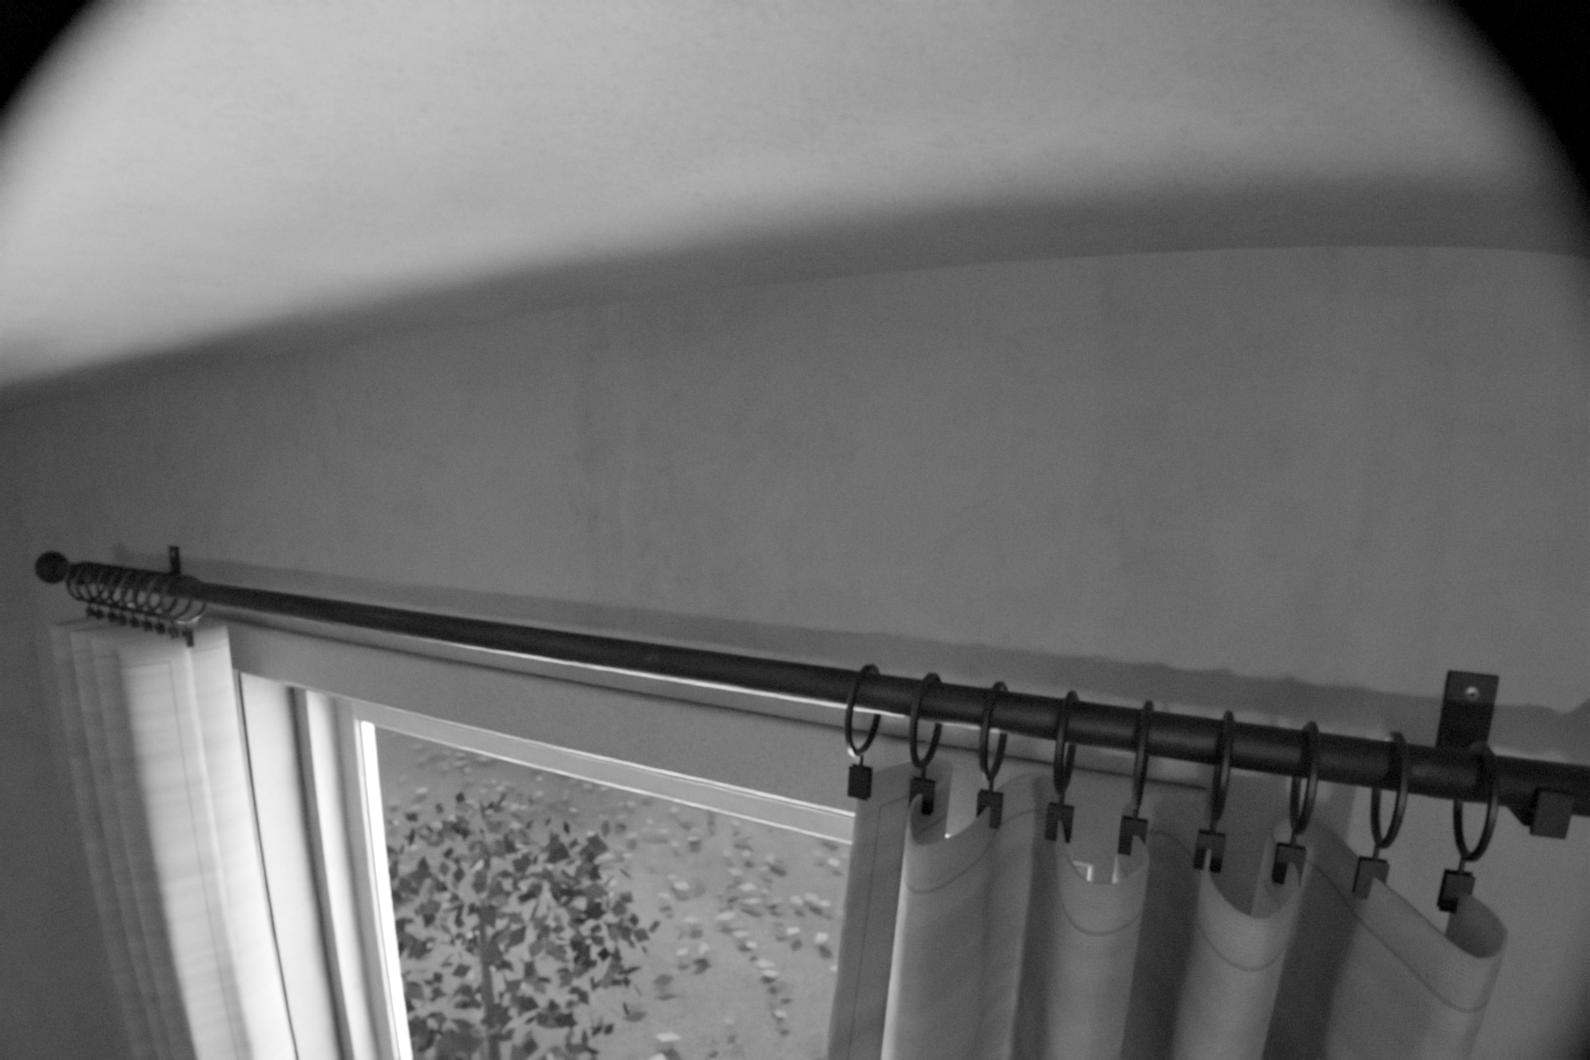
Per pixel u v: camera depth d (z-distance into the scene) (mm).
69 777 1247
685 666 426
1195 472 406
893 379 474
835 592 514
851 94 243
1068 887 310
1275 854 314
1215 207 323
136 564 983
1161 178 297
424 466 678
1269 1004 283
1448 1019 243
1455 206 282
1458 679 358
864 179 318
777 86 239
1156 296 401
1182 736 315
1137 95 231
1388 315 352
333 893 981
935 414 466
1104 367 419
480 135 273
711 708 563
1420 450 354
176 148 260
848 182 322
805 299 492
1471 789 267
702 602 564
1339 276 359
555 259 444
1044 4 186
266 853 926
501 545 648
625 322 558
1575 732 336
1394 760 280
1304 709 397
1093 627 442
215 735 760
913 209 352
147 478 936
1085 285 416
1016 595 460
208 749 755
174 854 715
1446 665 362
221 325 598
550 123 265
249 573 842
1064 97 237
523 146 284
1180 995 349
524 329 603
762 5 193
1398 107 212
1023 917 425
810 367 498
